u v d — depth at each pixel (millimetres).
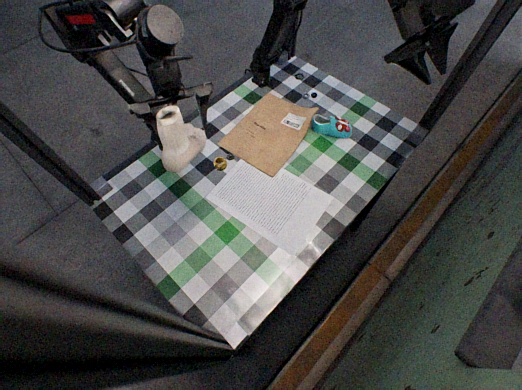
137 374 201
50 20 630
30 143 607
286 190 826
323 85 1028
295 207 799
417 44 515
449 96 762
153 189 843
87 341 120
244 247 749
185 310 680
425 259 1174
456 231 1067
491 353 420
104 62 703
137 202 824
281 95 1011
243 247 749
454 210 1392
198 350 311
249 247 749
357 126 931
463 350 424
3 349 86
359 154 878
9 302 83
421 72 559
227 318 668
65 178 708
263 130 931
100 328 124
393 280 1449
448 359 489
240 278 711
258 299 686
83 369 140
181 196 829
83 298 143
